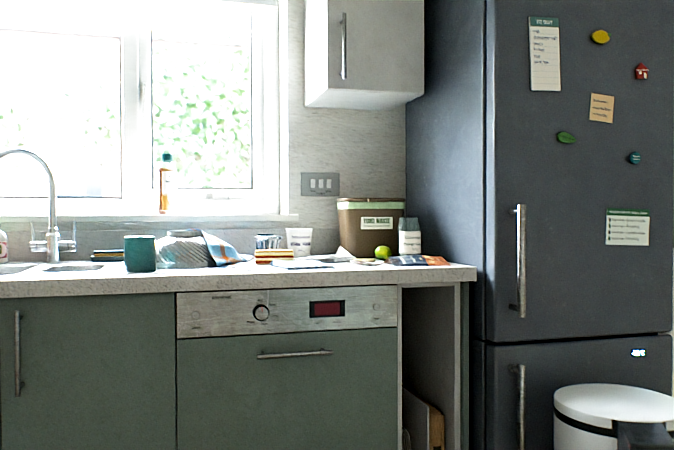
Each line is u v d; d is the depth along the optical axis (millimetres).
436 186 1995
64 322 1451
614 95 1733
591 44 1710
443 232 1947
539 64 1657
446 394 1802
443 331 1819
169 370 1517
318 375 1620
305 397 1612
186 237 1859
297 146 2186
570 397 1502
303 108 2190
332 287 1625
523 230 1591
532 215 1667
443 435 1797
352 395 1646
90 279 1428
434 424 1789
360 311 1647
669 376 1798
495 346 1654
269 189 2332
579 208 1707
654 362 1783
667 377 1796
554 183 1684
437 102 1983
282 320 1590
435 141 2000
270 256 1798
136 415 1498
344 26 1837
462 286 1737
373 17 1907
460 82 1825
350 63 1889
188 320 1526
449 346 1780
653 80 1768
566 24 1687
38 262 1883
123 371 1488
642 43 1756
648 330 1776
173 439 1522
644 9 1756
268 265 1769
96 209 2168
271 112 2330
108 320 1478
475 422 1751
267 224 2161
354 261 1772
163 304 1511
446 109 1919
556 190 1686
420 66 1952
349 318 1639
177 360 1522
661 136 1778
